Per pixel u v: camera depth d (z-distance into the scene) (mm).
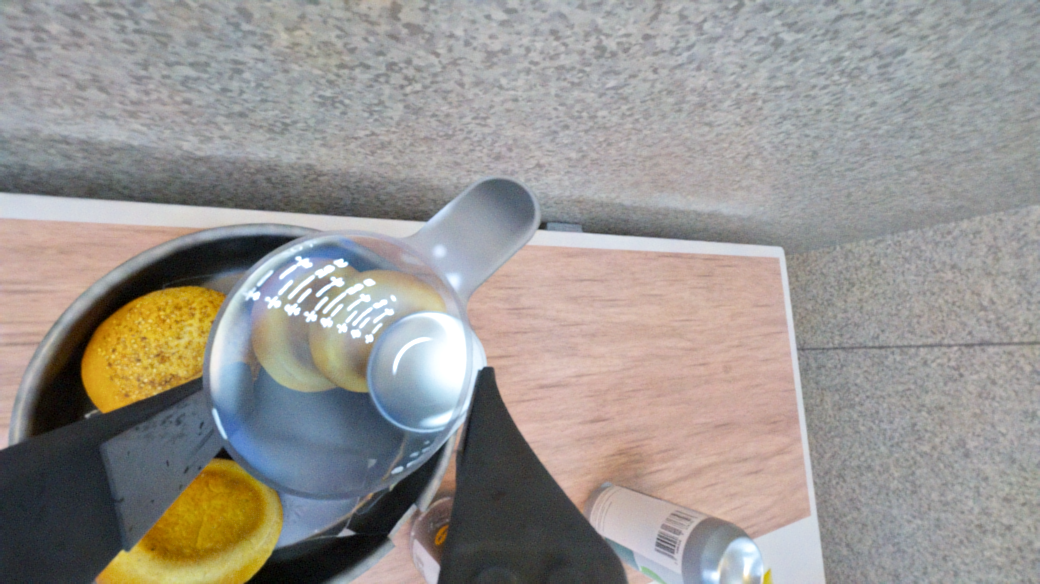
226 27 160
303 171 286
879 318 648
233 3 150
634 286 448
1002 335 541
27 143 229
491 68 194
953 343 579
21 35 157
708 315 494
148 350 223
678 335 469
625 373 430
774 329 545
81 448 80
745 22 176
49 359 208
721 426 483
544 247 404
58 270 251
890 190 419
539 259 400
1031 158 357
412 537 304
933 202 474
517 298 385
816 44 193
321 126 233
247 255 277
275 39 168
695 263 494
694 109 242
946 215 539
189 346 232
